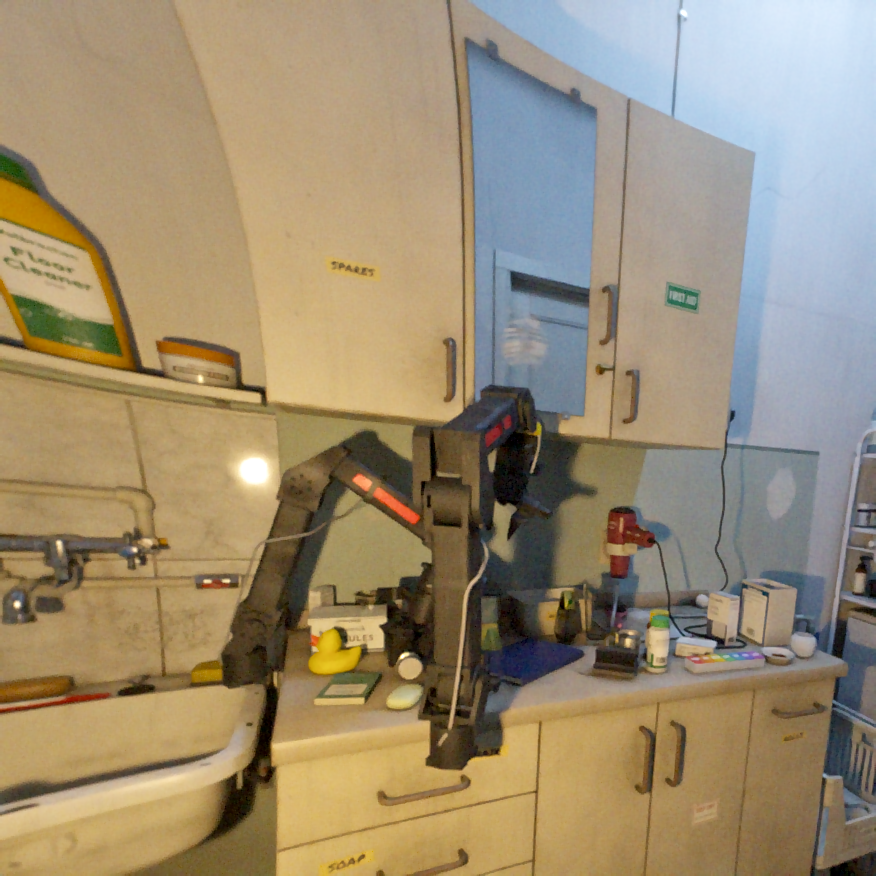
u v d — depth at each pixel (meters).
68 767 1.151
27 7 1.107
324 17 0.917
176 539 1.230
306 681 1.069
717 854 1.350
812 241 1.821
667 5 1.495
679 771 1.246
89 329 1.064
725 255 1.271
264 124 0.899
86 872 0.938
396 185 0.971
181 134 1.159
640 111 1.129
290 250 0.926
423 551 1.462
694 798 1.282
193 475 1.221
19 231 1.032
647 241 1.183
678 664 1.293
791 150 1.724
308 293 0.943
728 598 1.438
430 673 0.797
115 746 1.169
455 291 1.037
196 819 0.980
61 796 0.882
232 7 0.883
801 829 1.472
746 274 1.736
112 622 1.220
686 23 1.522
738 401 1.814
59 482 1.155
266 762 1.384
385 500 1.050
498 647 1.050
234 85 0.886
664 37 1.502
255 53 0.892
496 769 1.042
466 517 0.735
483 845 1.061
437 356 1.044
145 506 1.181
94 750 1.160
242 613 1.007
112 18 1.131
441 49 0.976
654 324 1.225
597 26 1.429
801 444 1.968
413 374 1.032
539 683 1.127
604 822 1.179
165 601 1.244
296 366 0.953
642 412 1.253
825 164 1.787
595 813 1.164
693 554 1.852
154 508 1.197
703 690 1.207
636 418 1.249
